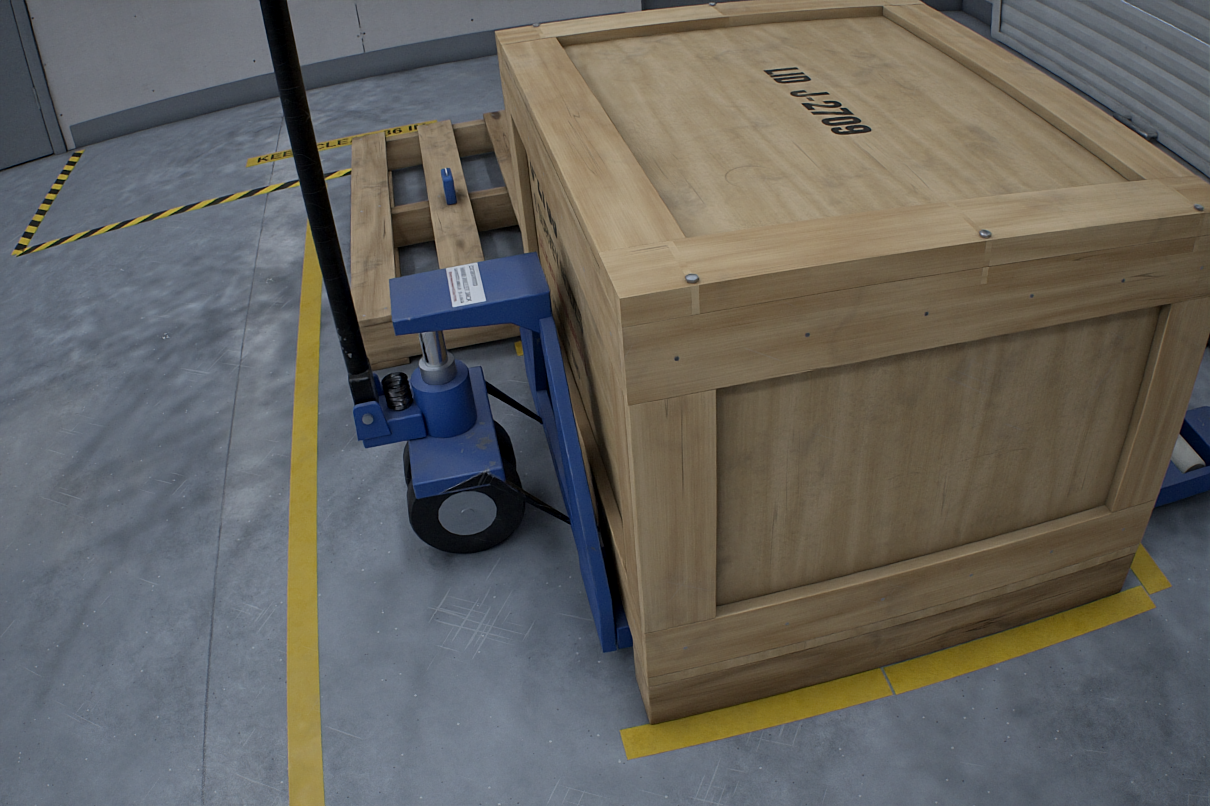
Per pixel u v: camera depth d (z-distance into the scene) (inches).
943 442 44.22
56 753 52.19
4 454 76.06
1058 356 42.45
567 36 61.28
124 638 59.27
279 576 62.74
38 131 132.05
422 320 52.62
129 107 133.70
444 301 53.30
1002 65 52.99
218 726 53.60
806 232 38.20
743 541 45.44
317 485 69.41
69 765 51.51
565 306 60.31
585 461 58.86
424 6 134.71
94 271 100.60
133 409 79.06
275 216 104.85
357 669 56.39
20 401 82.15
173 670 57.03
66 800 49.56
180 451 73.95
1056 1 118.05
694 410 39.24
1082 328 41.72
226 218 106.23
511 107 62.06
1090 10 111.38
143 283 96.63
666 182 44.25
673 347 37.22
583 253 42.40
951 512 47.33
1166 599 53.50
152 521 67.88
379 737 52.54
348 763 51.29
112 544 66.30
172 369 83.16
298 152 47.34
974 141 46.09
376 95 132.45
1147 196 39.34
